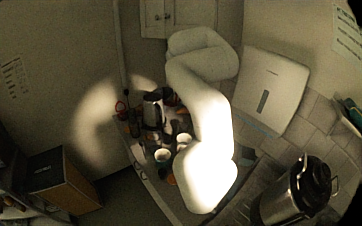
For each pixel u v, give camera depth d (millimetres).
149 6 623
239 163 556
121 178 1376
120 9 675
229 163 286
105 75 849
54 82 647
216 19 357
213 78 258
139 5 690
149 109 773
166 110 1009
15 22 294
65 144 868
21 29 350
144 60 970
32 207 382
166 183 534
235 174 272
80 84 768
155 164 627
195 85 211
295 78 266
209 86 214
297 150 364
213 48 248
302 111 330
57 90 681
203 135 237
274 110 371
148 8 638
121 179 1364
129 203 1111
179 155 229
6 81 399
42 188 476
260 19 373
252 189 446
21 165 621
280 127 358
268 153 526
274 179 450
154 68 1058
